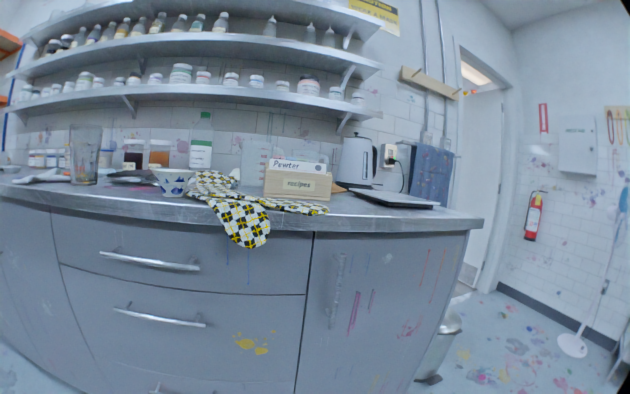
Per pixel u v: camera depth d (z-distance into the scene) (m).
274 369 0.415
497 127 1.506
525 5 0.840
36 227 0.243
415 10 1.000
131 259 0.279
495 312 1.216
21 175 0.293
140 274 0.324
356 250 0.412
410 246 0.444
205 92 0.661
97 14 0.507
